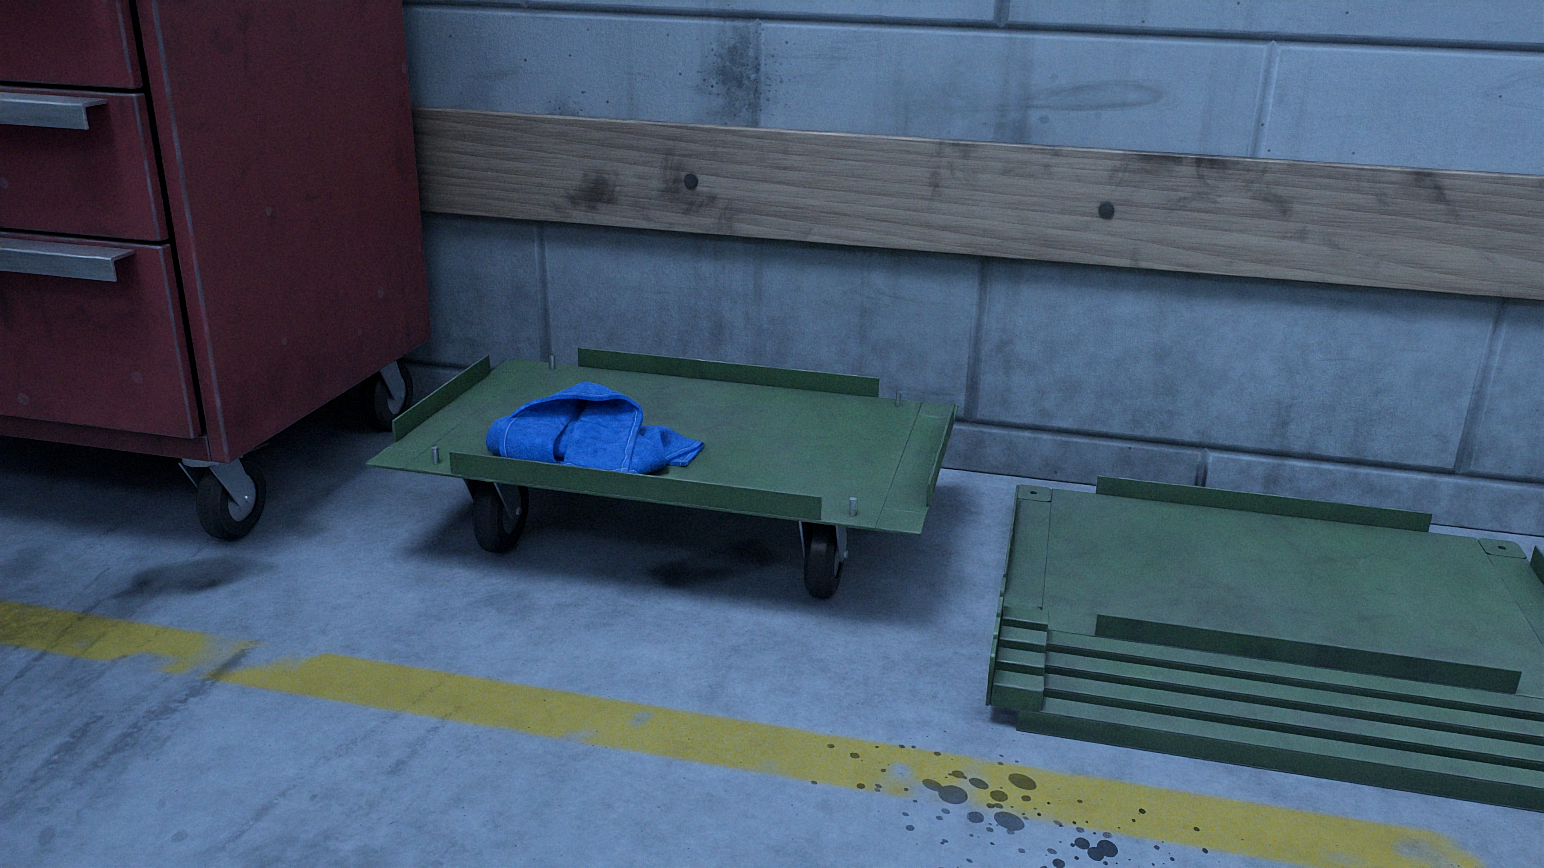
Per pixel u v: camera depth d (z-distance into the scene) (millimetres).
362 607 1314
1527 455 1501
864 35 1499
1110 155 1468
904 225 1555
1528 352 1458
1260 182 1440
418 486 1592
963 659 1248
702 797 1043
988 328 1597
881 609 1335
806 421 1476
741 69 1548
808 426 1462
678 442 1381
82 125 1159
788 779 1068
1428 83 1379
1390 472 1548
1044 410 1620
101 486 1570
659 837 997
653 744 1108
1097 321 1561
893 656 1250
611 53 1578
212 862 959
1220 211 1462
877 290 1612
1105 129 1475
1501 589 1401
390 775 1060
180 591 1335
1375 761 1070
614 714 1149
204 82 1230
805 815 1025
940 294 1595
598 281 1699
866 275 1608
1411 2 1354
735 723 1140
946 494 1608
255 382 1362
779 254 1625
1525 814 1048
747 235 1607
